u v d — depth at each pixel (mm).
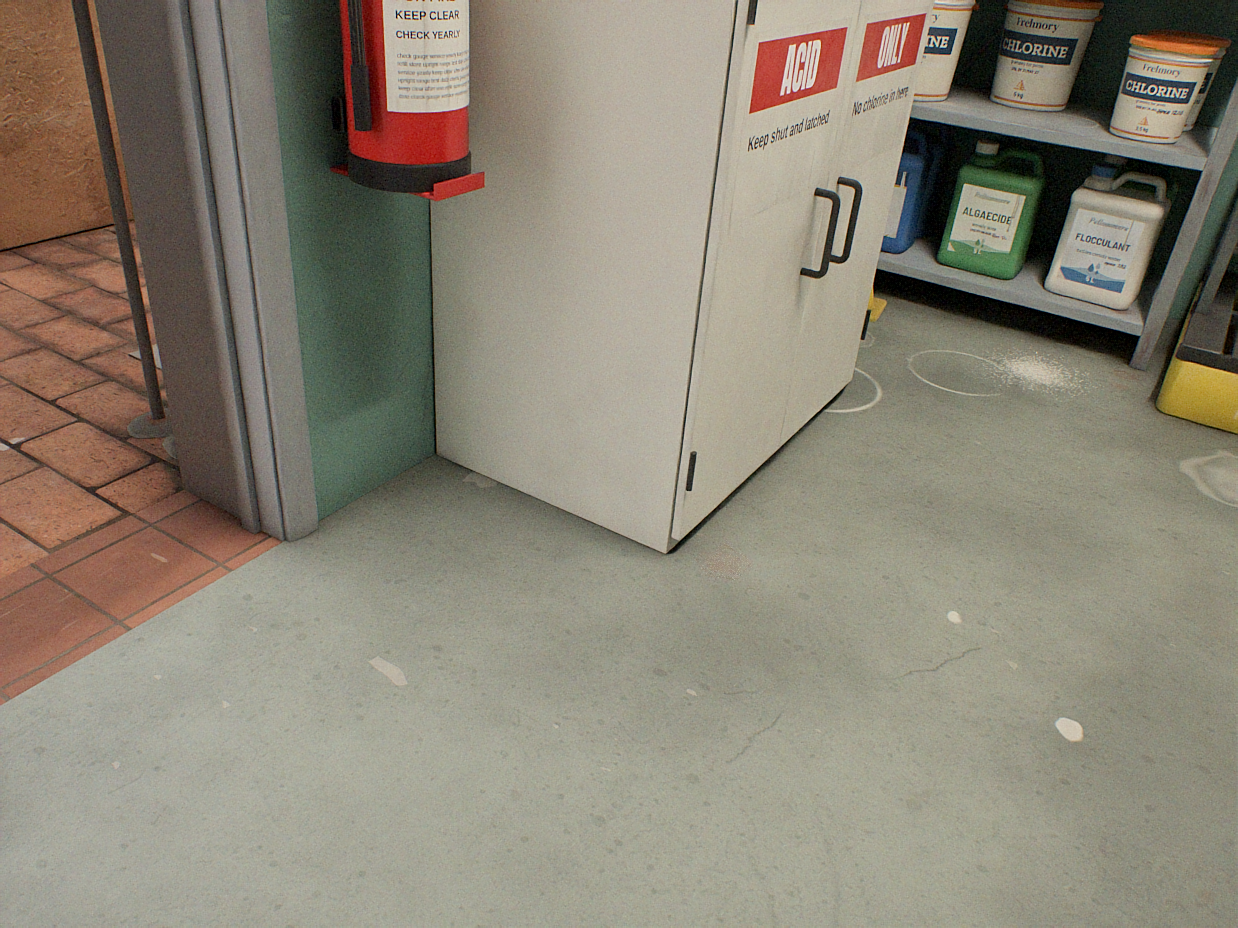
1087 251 2157
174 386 1372
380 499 1492
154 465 1528
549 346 1384
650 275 1242
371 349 1404
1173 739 1172
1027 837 1032
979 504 1607
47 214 2322
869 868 984
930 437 1798
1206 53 1900
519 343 1413
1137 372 2132
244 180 1119
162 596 1263
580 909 922
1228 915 966
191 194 1174
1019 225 2223
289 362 1260
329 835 972
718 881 959
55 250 2292
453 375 1516
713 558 1423
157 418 1619
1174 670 1282
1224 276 2282
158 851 942
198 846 950
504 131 1276
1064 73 2190
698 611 1316
